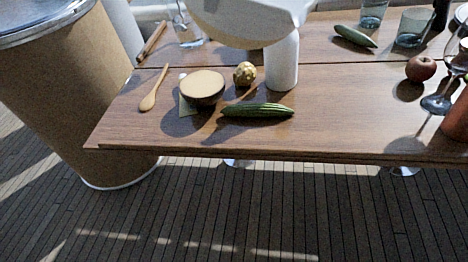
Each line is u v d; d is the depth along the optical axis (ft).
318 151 1.874
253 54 2.926
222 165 4.860
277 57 2.164
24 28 2.782
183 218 4.250
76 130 3.694
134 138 2.304
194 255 3.834
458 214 3.728
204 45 3.211
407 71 2.220
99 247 4.109
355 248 3.609
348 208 3.998
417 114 2.052
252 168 4.726
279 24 1.178
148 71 2.982
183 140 2.209
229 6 1.086
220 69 2.815
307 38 3.001
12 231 4.511
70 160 4.213
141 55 3.131
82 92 3.411
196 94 2.227
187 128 2.296
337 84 2.406
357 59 2.609
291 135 2.085
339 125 2.086
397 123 2.021
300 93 2.394
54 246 4.222
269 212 4.124
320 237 3.768
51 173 5.295
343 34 2.835
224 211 4.237
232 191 4.464
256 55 2.904
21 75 2.977
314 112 2.215
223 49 3.086
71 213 4.597
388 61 2.536
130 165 4.570
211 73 2.416
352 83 2.387
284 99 2.370
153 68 3.034
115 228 4.292
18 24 2.858
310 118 2.177
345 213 3.953
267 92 2.465
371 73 2.441
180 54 3.142
